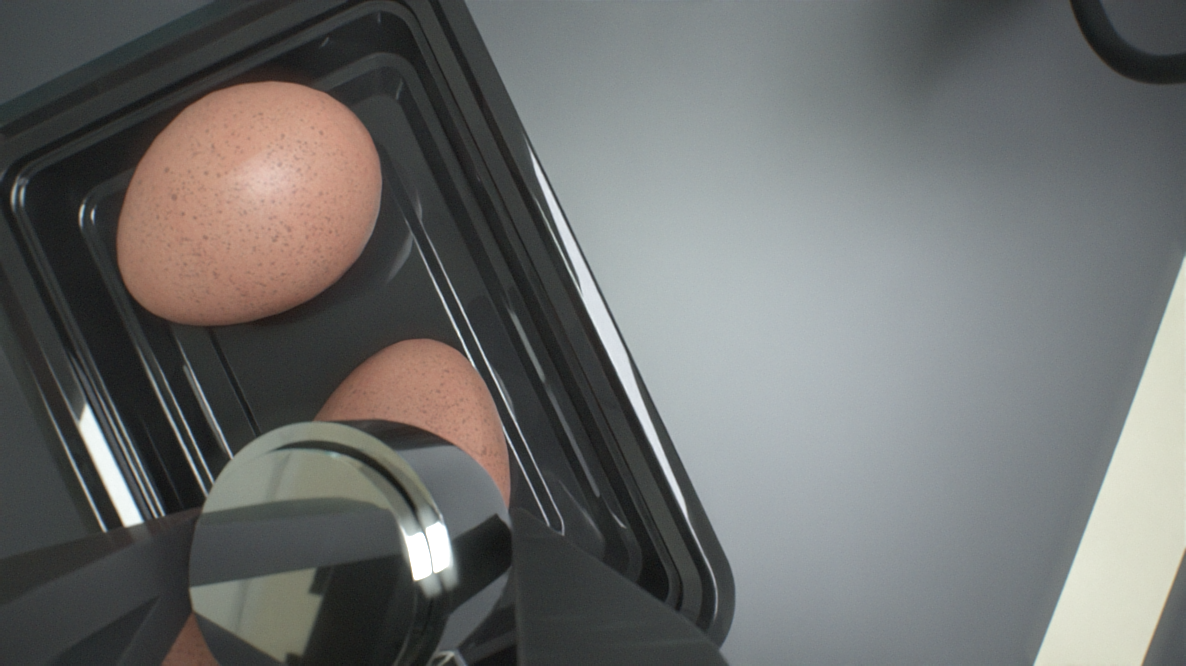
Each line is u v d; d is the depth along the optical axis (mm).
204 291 216
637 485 236
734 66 268
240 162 204
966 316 270
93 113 232
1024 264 270
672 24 268
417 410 215
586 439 260
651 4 268
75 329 238
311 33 239
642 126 268
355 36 247
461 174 259
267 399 262
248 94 213
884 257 269
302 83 256
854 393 269
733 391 268
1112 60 200
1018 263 270
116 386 243
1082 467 270
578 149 268
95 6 265
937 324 270
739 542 268
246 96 212
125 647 117
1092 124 271
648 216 268
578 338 234
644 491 235
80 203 256
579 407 253
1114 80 271
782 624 269
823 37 269
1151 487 271
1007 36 270
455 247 266
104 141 240
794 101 269
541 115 267
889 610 269
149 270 215
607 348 229
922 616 269
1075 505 270
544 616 92
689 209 268
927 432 270
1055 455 270
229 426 265
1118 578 270
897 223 269
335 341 263
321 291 237
